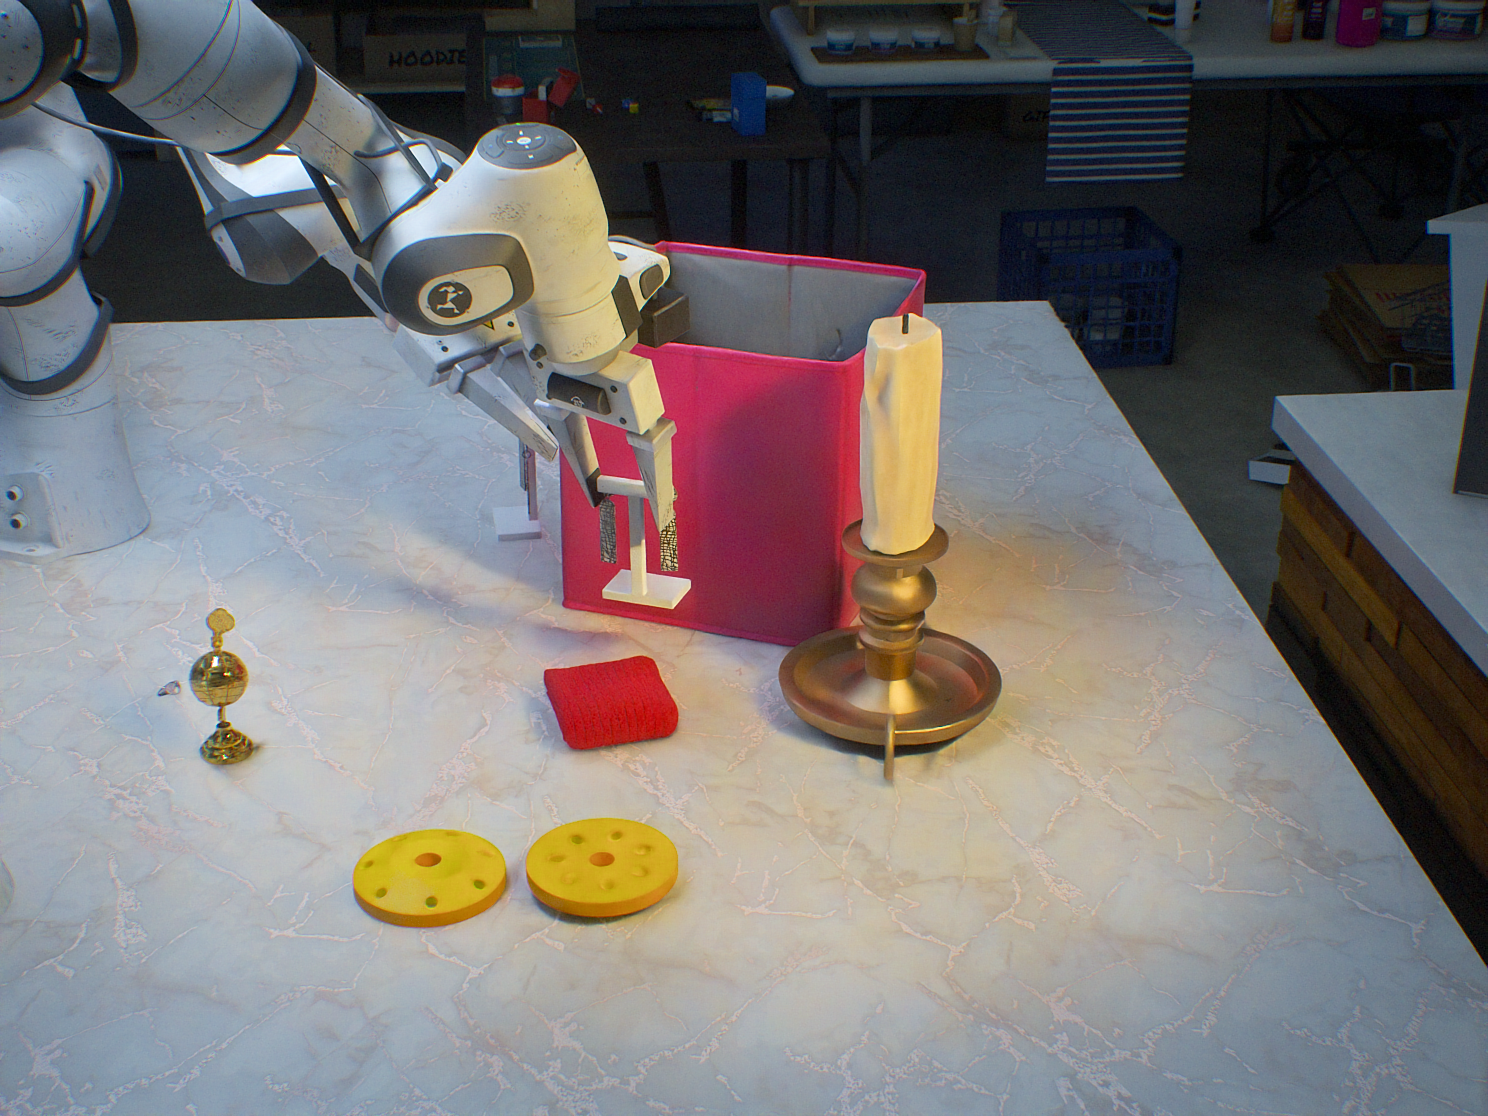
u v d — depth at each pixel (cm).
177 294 542.2
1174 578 212.2
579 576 203.3
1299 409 235.9
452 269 158.7
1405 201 622.3
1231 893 164.0
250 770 178.9
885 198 621.5
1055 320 279.2
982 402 253.5
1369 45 467.4
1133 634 201.6
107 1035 147.9
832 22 485.5
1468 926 201.1
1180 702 190.2
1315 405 237.0
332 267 562.1
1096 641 200.3
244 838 169.8
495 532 220.6
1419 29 471.8
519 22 474.6
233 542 218.1
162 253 571.6
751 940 158.2
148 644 198.5
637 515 184.2
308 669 194.5
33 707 188.0
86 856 167.4
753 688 191.9
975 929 159.6
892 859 167.8
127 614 203.8
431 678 193.1
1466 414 212.3
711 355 189.1
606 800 175.2
